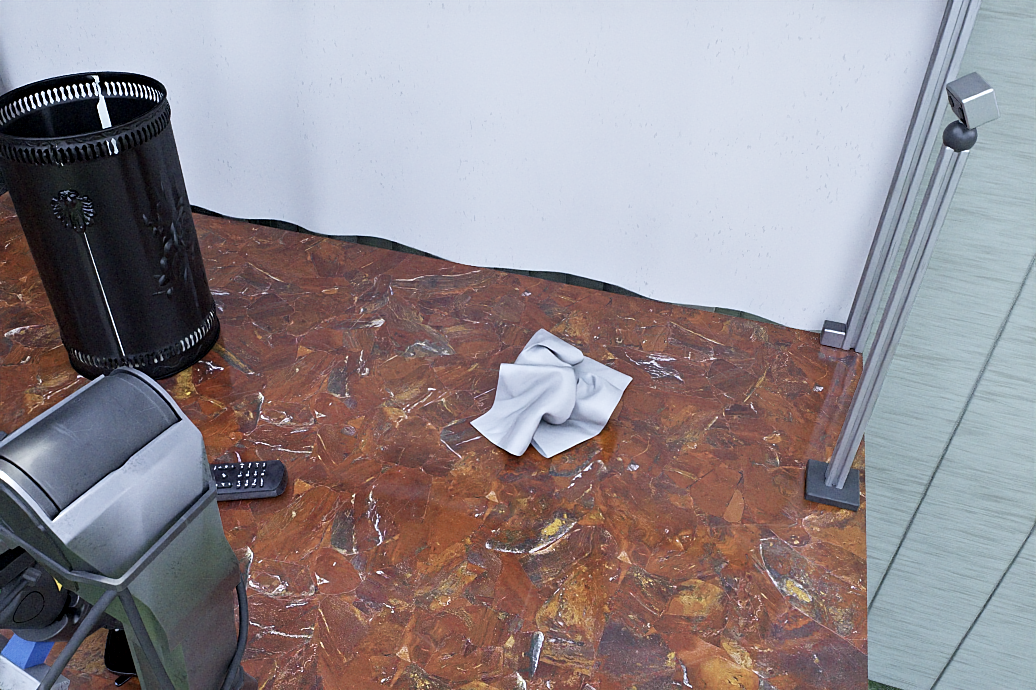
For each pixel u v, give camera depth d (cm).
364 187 133.9
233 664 48.2
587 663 78.5
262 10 120.6
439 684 76.4
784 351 117.7
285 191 139.4
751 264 120.3
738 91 105.3
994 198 110.8
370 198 135.1
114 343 104.1
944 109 95.4
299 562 86.8
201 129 136.2
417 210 132.5
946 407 131.7
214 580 41.5
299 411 105.2
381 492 94.9
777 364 115.3
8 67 140.9
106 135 89.5
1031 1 96.1
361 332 118.6
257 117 131.6
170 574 39.3
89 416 37.7
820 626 82.2
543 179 122.2
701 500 95.2
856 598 84.9
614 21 105.7
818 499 94.8
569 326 121.0
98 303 100.3
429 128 122.9
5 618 60.1
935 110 95.9
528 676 77.3
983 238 114.4
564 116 115.5
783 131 107.3
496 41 111.5
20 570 60.4
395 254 135.4
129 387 39.3
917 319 124.8
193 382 109.0
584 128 116.1
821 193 110.0
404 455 99.6
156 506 38.5
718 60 104.0
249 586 84.2
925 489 142.8
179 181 101.9
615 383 109.4
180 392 107.4
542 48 110.3
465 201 126.9
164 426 39.5
